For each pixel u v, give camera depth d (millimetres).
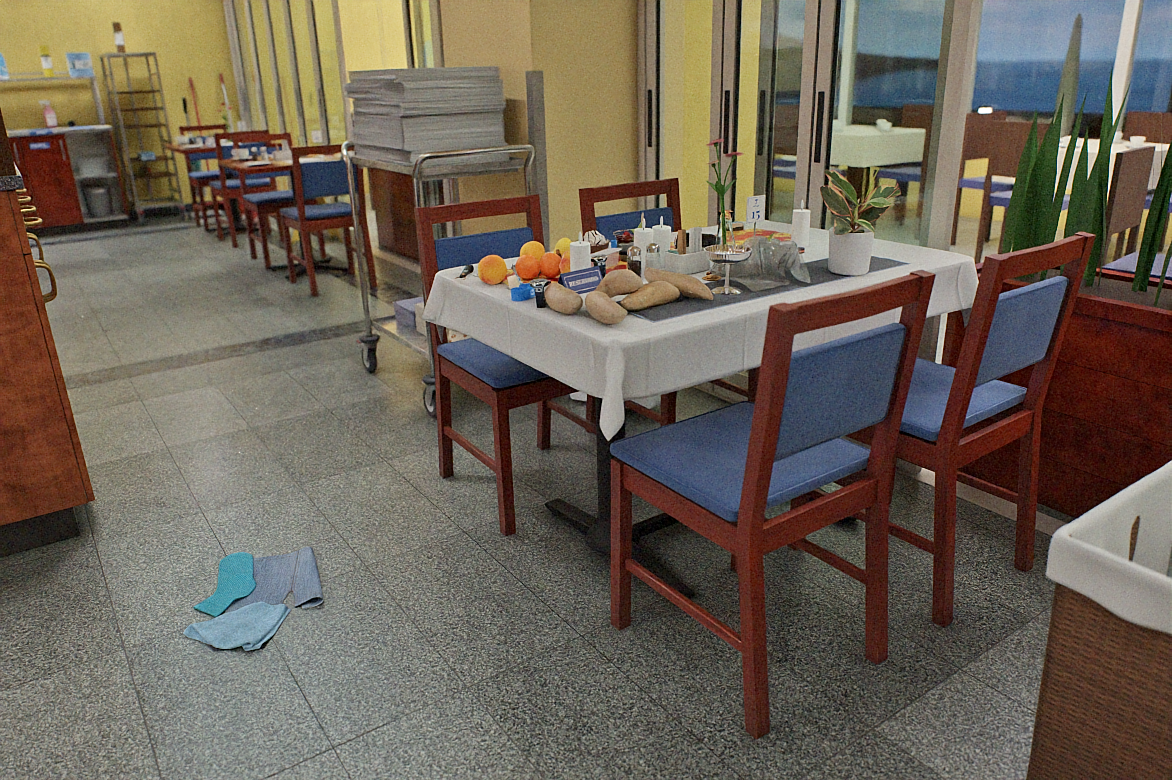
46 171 7211
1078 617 1296
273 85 7398
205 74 8220
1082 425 2360
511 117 3281
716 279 2082
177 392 3595
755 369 2852
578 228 3401
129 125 7897
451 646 1960
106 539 2448
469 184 3694
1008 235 2571
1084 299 2267
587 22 3163
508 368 2329
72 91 7631
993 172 5068
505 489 2374
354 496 2670
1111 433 2298
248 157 5568
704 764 1608
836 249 2087
